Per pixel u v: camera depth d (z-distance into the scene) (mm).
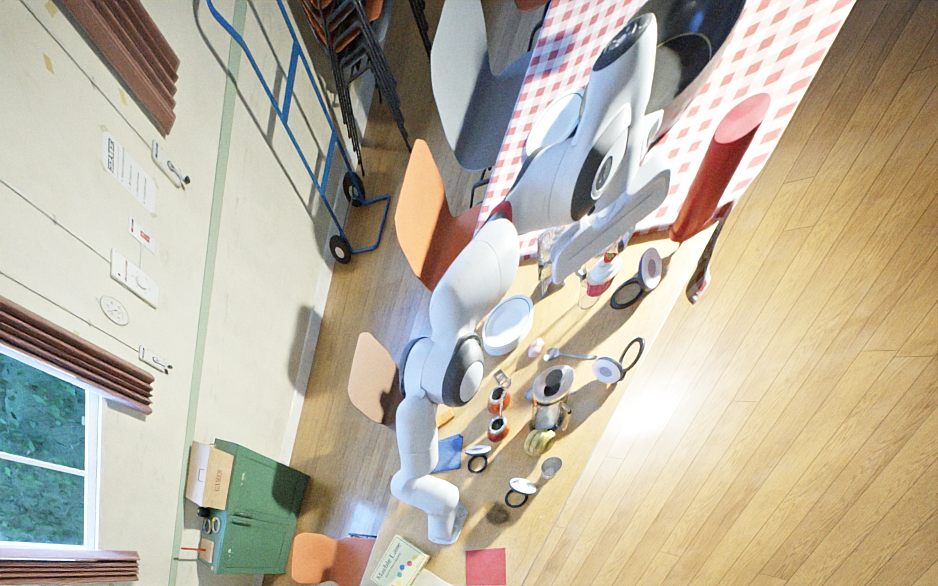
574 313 845
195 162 1465
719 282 1107
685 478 1189
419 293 1850
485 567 1037
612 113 399
